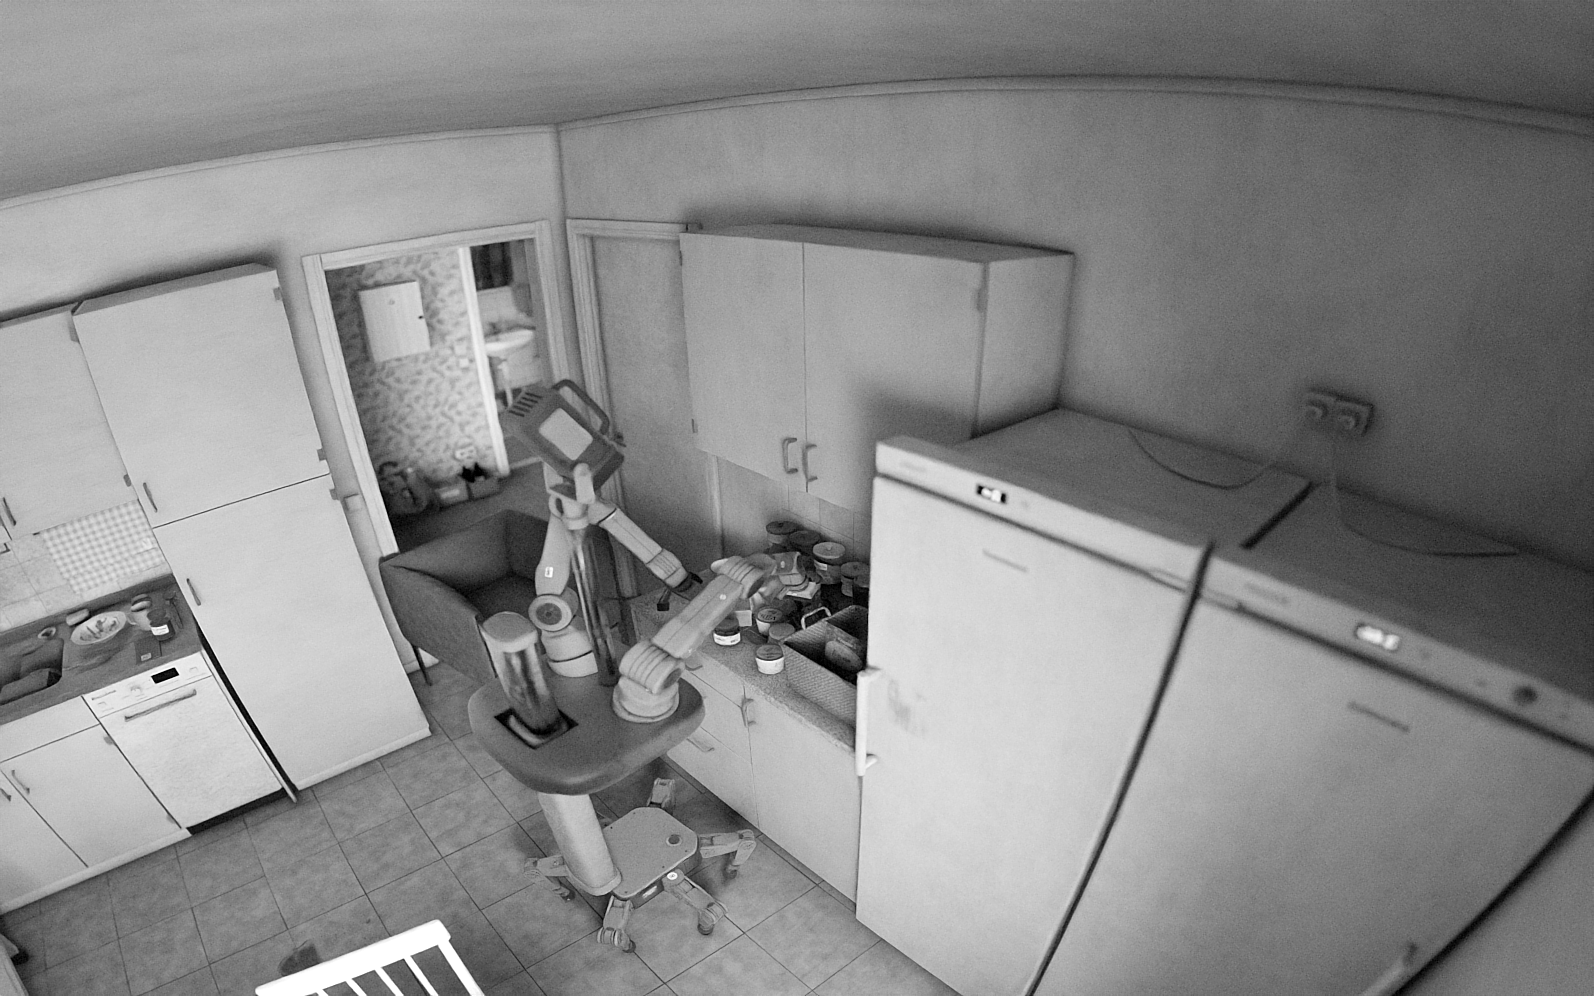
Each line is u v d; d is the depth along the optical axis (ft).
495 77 4.235
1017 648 4.385
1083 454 5.017
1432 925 2.974
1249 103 3.956
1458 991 2.486
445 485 16.927
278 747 8.240
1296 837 3.436
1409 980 3.297
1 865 6.009
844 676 6.785
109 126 3.190
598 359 11.039
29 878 6.278
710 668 7.468
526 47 3.280
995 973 5.957
